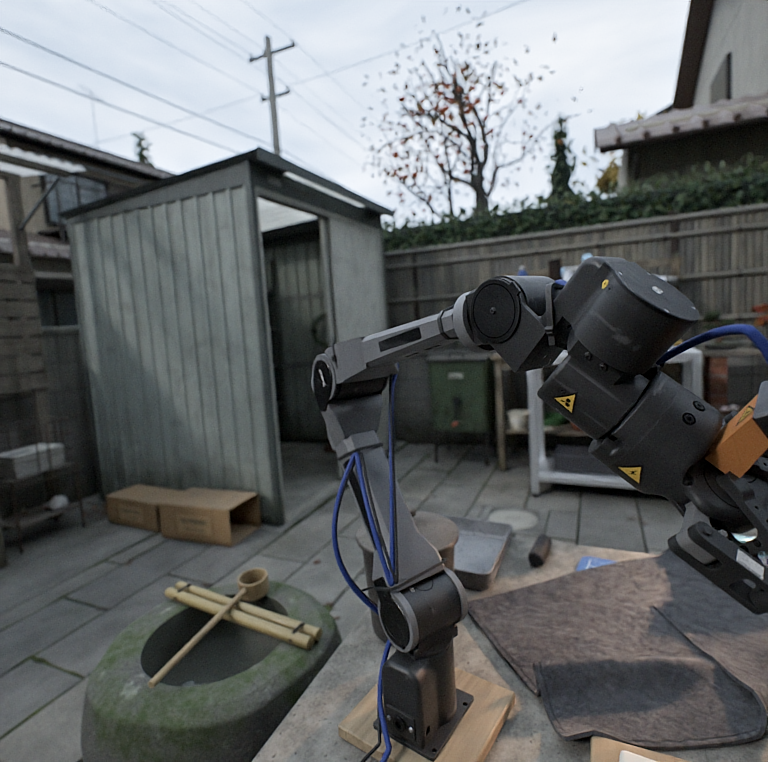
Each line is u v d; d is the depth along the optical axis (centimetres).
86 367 328.1
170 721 73.0
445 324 42.8
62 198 1083.2
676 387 31.1
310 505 303.6
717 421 29.9
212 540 256.4
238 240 265.3
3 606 209.6
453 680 52.9
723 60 821.9
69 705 150.1
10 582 230.4
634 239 355.7
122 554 252.6
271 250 462.3
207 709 74.1
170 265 286.7
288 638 87.2
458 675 59.4
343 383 56.8
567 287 32.8
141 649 89.0
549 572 84.2
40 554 258.8
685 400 30.4
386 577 50.5
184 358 291.7
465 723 52.3
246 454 279.9
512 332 36.0
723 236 335.1
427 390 435.3
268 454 272.0
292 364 465.9
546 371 390.8
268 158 253.9
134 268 300.8
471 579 79.7
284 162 267.0
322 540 253.7
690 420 29.6
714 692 55.1
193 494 278.5
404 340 47.8
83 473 347.8
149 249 293.7
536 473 291.9
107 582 224.5
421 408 439.7
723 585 27.5
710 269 340.1
